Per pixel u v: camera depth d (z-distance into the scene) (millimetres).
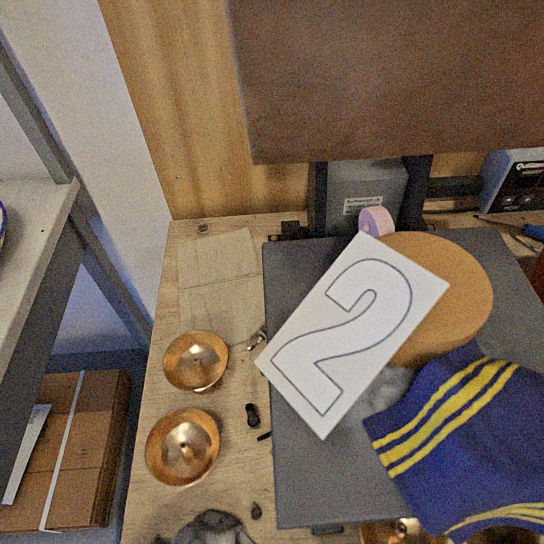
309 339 441
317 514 362
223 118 687
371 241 448
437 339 396
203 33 575
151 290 1130
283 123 351
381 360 393
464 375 382
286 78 279
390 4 214
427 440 375
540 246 761
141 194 847
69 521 901
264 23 222
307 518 360
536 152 587
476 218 817
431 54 262
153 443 495
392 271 422
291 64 263
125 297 1033
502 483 329
